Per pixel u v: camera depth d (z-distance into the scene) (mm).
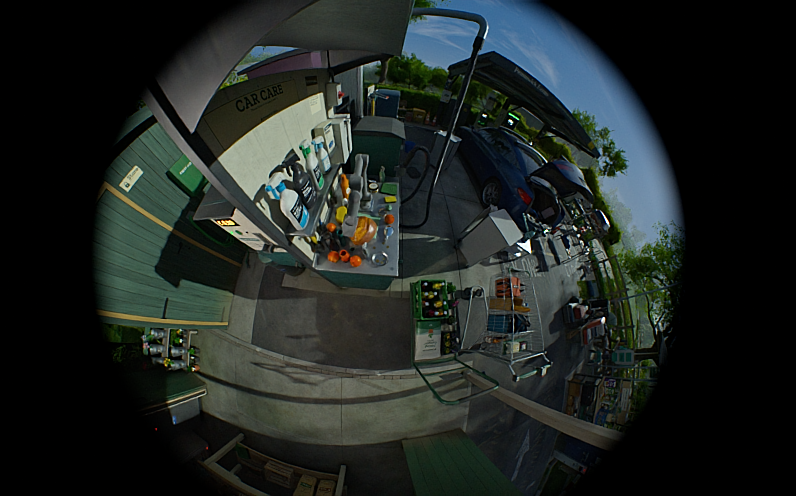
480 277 1986
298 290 1637
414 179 2698
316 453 728
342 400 1163
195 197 718
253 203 334
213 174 169
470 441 755
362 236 923
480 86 6700
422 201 2454
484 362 1472
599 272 2611
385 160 1220
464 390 1301
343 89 985
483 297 1860
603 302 1504
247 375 1034
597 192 4985
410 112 4213
